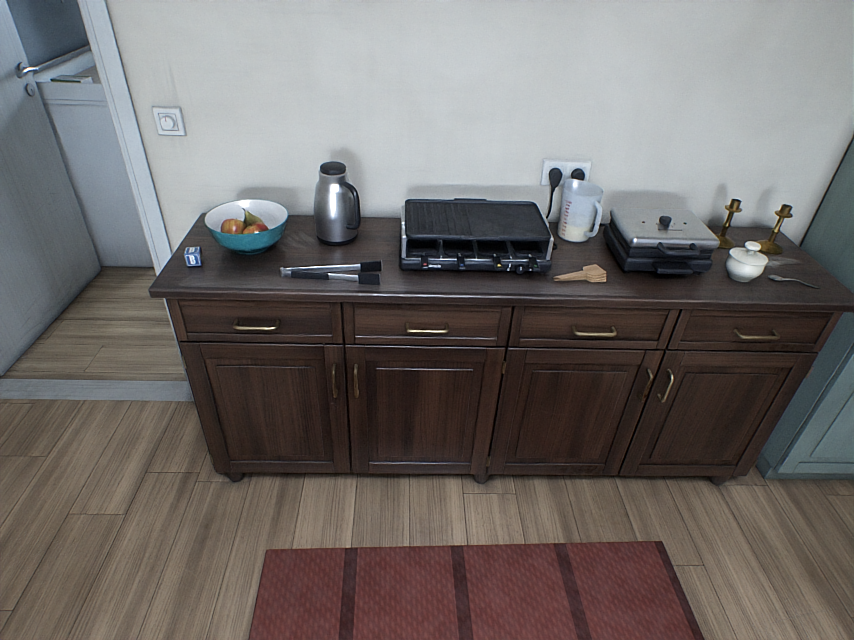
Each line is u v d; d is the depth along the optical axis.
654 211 1.638
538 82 1.585
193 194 1.763
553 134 1.674
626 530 1.885
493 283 1.502
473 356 1.594
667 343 1.593
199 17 1.471
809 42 1.538
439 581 1.707
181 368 2.455
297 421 1.739
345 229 1.609
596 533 1.872
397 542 1.816
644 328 1.556
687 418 1.768
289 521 1.863
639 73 1.576
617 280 1.540
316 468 1.871
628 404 1.723
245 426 1.748
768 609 1.685
